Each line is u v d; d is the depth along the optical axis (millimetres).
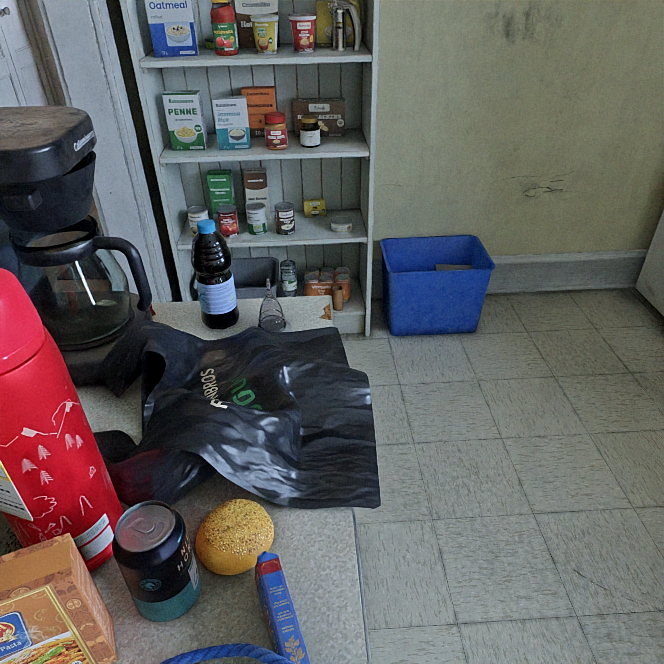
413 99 2108
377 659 1302
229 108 1847
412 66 2039
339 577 505
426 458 1803
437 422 1937
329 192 2266
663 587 1435
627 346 2278
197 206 2090
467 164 2271
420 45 1999
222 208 2071
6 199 571
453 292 2225
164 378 682
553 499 1664
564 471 1750
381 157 2233
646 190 2386
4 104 3604
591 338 2327
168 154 1897
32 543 473
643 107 2176
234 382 696
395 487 1710
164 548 424
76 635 411
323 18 1805
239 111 1857
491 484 1713
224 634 465
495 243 2496
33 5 3966
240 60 1707
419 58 2024
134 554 417
